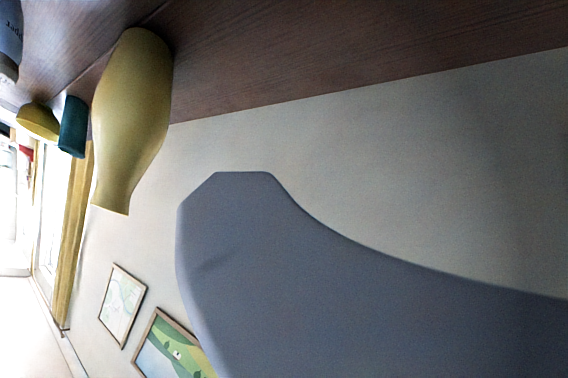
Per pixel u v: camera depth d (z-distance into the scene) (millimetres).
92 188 1436
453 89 343
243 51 192
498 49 134
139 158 254
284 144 534
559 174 284
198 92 266
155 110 221
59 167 2335
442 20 129
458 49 140
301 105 502
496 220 321
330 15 145
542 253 296
